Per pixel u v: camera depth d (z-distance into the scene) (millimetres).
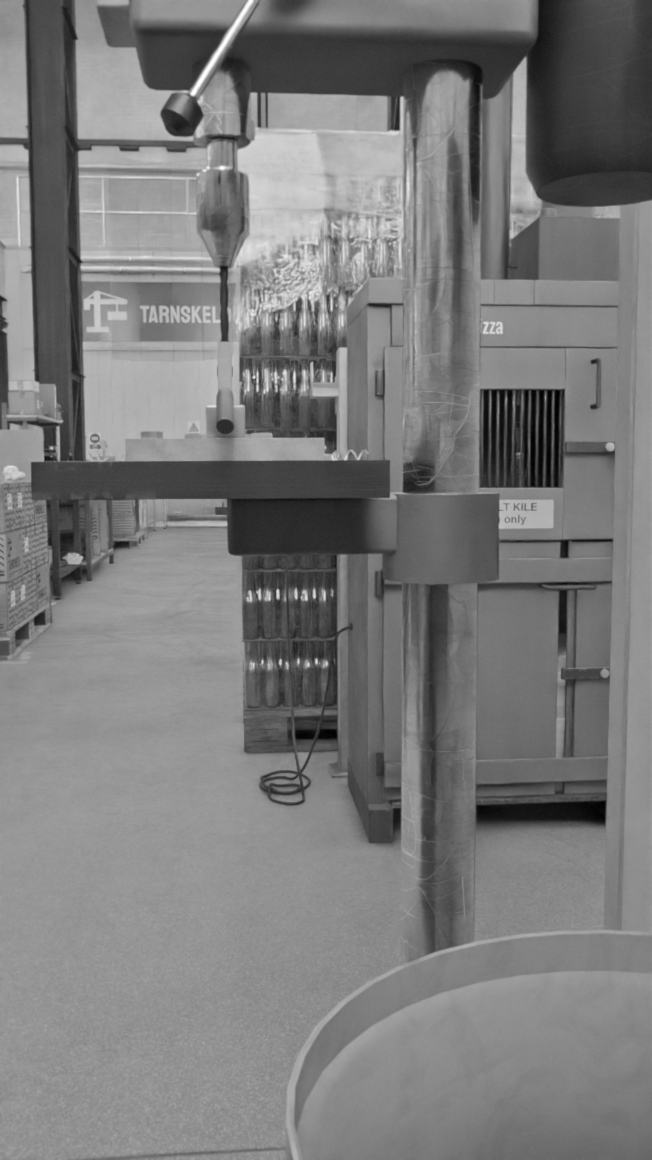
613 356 2656
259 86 1001
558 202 1041
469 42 903
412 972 703
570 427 2665
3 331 16856
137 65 22041
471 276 964
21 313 17170
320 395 3178
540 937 745
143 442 863
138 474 836
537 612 2720
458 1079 721
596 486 2686
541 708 2747
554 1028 743
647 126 919
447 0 892
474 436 984
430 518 960
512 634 2720
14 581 5494
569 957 750
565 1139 750
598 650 2731
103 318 17280
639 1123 746
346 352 3195
